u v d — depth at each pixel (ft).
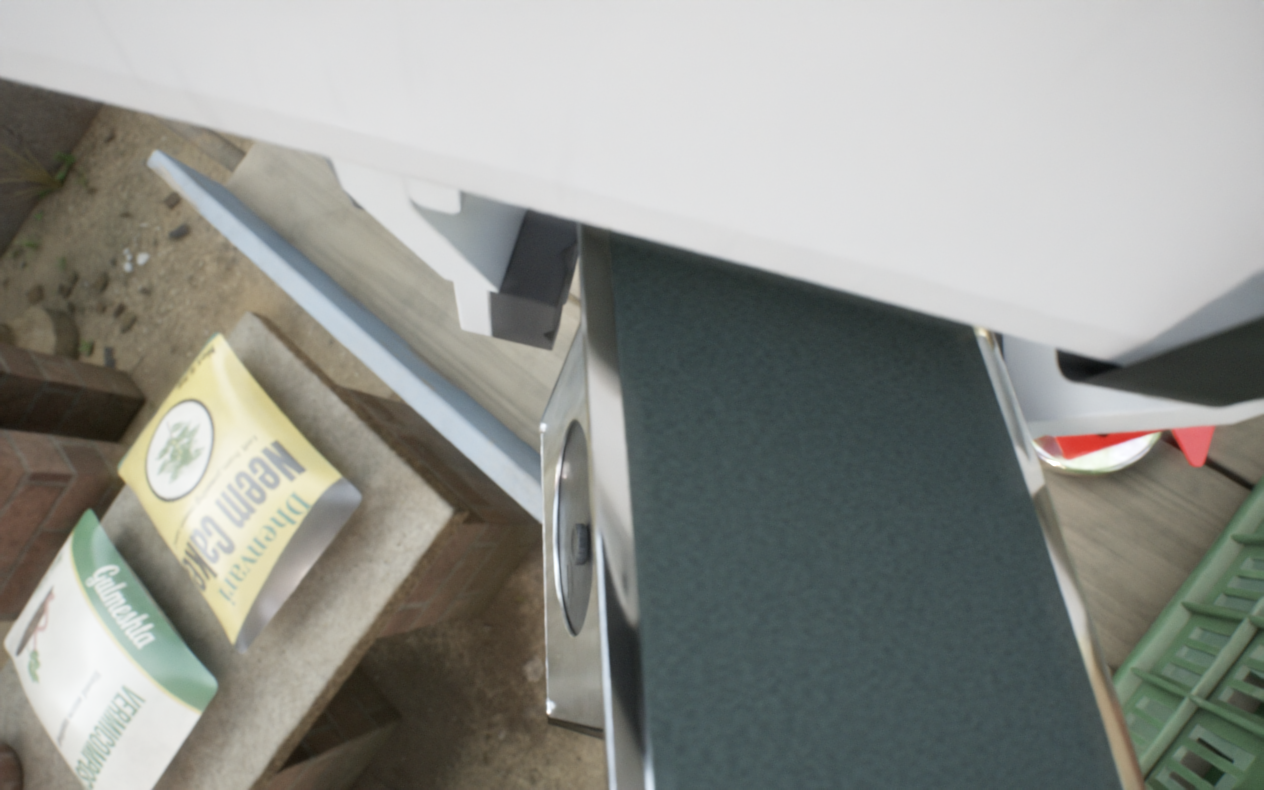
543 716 3.930
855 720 0.189
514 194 0.179
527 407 1.611
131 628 2.764
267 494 2.636
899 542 0.218
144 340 5.873
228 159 2.185
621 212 0.174
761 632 0.194
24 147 6.533
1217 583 1.024
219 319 5.607
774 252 0.175
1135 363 0.173
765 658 0.191
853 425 0.235
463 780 4.007
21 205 6.802
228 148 2.185
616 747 0.173
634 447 0.212
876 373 0.248
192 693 2.657
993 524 0.229
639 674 0.183
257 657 2.821
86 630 2.773
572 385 0.567
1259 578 0.935
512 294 0.289
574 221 0.309
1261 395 0.175
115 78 0.168
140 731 2.638
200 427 2.806
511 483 1.310
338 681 2.751
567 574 0.577
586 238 0.248
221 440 2.744
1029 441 0.251
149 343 5.840
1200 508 1.118
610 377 0.223
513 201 0.184
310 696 2.690
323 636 2.730
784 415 0.230
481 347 1.692
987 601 0.215
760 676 0.189
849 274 0.177
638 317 0.235
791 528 0.212
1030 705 0.202
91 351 6.105
